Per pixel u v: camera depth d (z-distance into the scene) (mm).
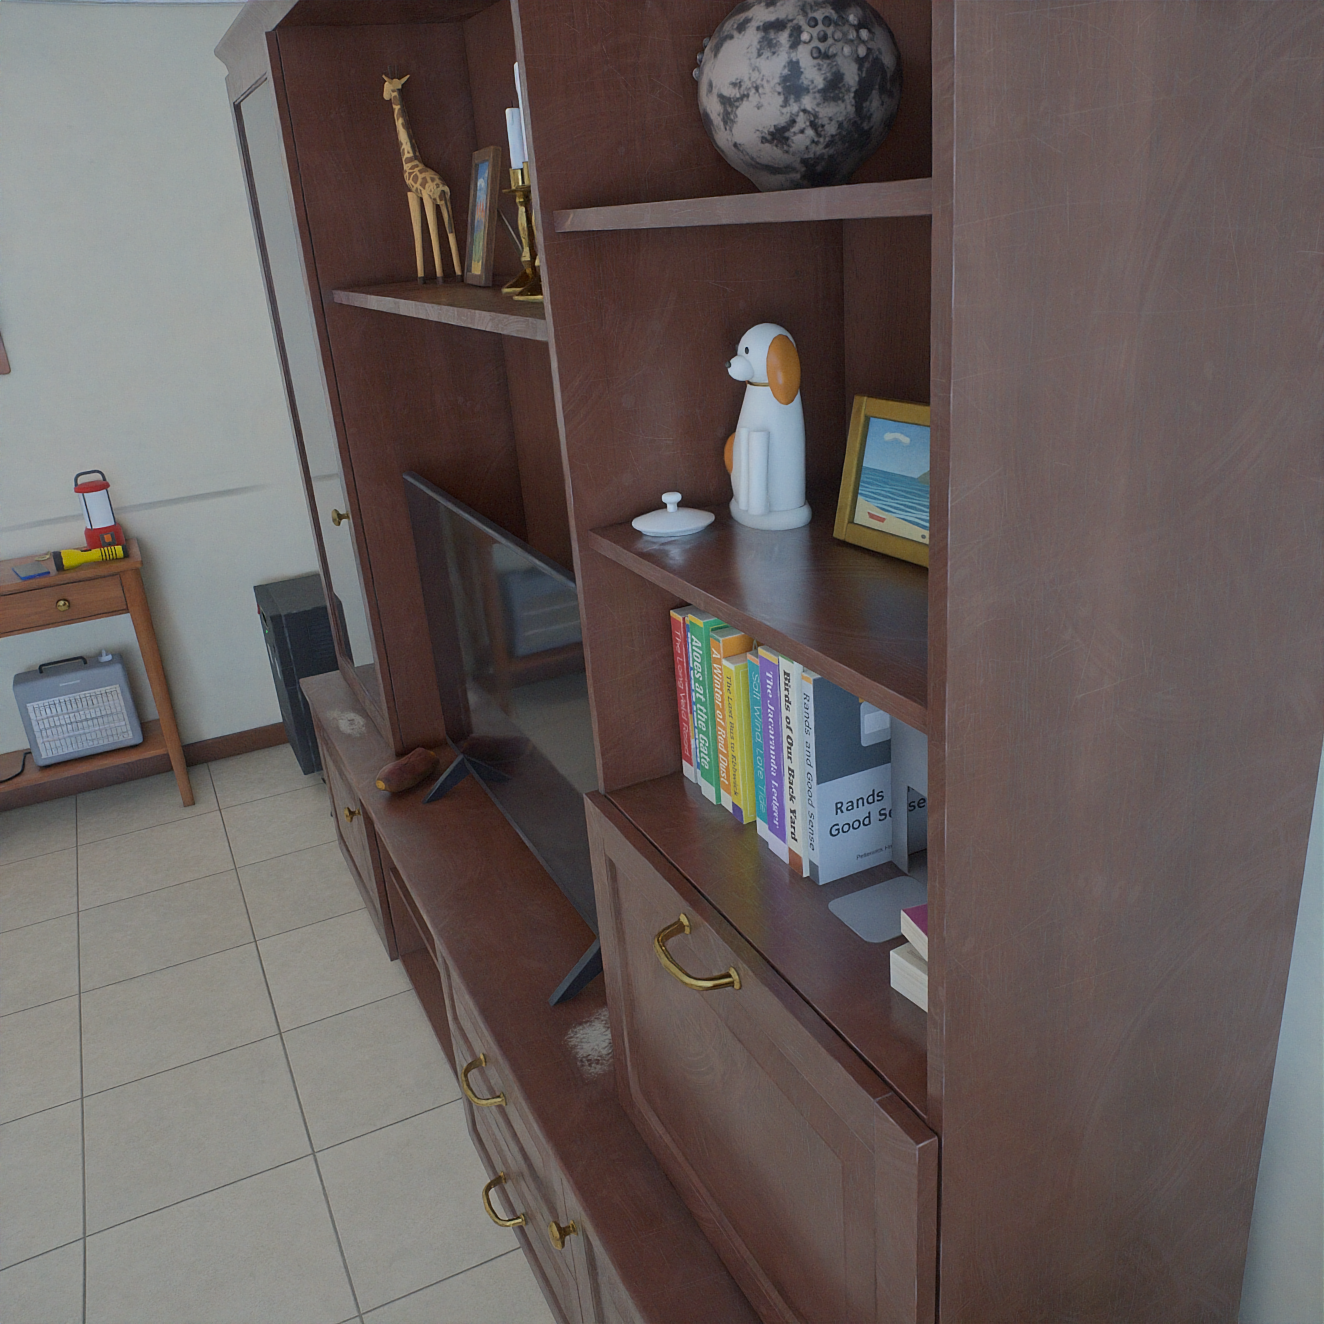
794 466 1114
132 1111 2322
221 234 3438
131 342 3418
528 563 1583
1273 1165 1040
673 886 1105
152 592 3649
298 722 3484
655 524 1136
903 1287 850
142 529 3582
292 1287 1901
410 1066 2391
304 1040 2494
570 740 1593
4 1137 2276
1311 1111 988
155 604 3663
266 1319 1847
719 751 1217
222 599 3748
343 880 3098
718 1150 1157
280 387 3635
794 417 1099
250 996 2653
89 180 3251
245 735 3897
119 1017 2613
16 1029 2596
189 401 3534
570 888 1766
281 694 3616
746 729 1166
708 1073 1132
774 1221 1061
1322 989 950
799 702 1034
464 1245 1959
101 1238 2024
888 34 921
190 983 2716
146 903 3063
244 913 2983
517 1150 1683
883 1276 877
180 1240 2008
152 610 3665
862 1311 940
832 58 889
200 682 3795
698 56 955
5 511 3403
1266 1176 1051
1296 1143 1011
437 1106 2277
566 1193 1433
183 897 3078
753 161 952
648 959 1221
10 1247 2023
